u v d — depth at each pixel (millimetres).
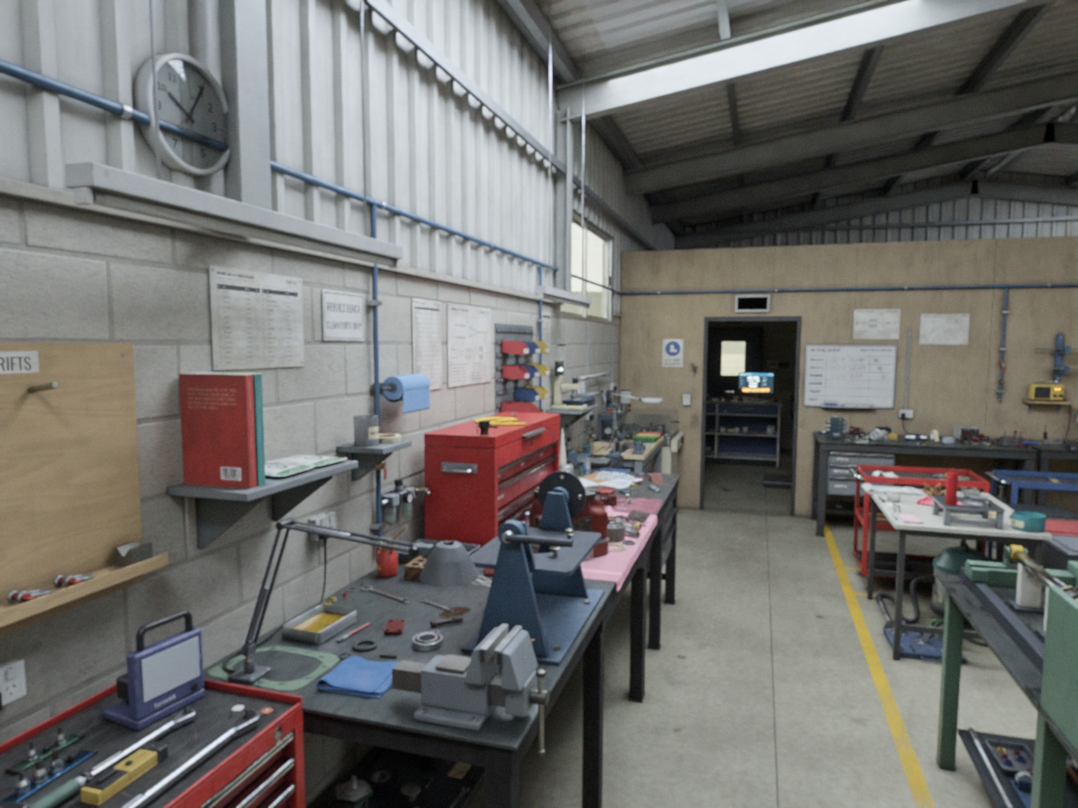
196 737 1499
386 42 2865
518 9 3948
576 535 2376
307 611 2366
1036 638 2239
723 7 4262
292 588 2384
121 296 1713
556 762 3033
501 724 1669
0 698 1402
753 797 2803
